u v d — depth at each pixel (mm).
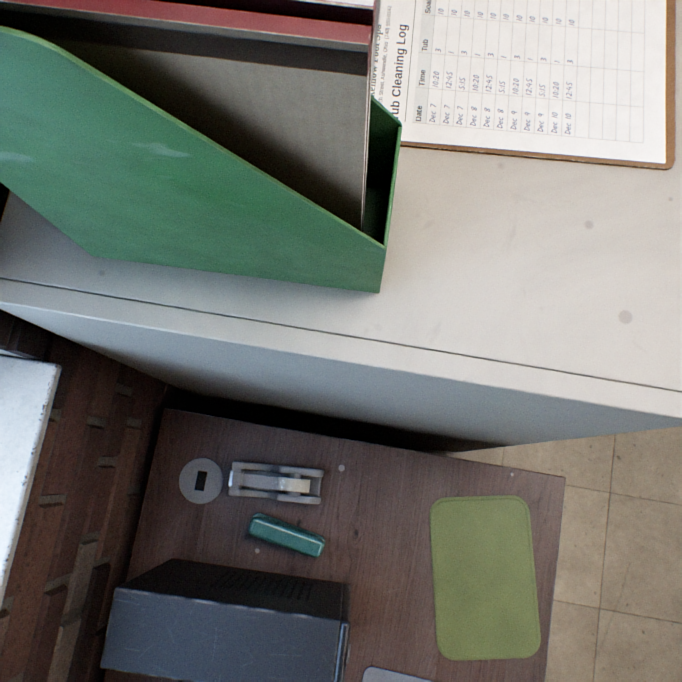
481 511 1084
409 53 588
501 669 1039
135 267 555
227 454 1106
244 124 335
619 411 548
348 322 545
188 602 805
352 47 261
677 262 554
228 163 338
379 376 589
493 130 573
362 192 399
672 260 554
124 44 281
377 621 1054
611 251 556
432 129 574
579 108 577
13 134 339
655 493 1800
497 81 582
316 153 356
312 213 391
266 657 793
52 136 335
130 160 351
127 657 793
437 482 1095
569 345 540
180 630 799
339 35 259
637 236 558
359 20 269
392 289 550
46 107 305
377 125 461
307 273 519
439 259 555
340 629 800
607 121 574
